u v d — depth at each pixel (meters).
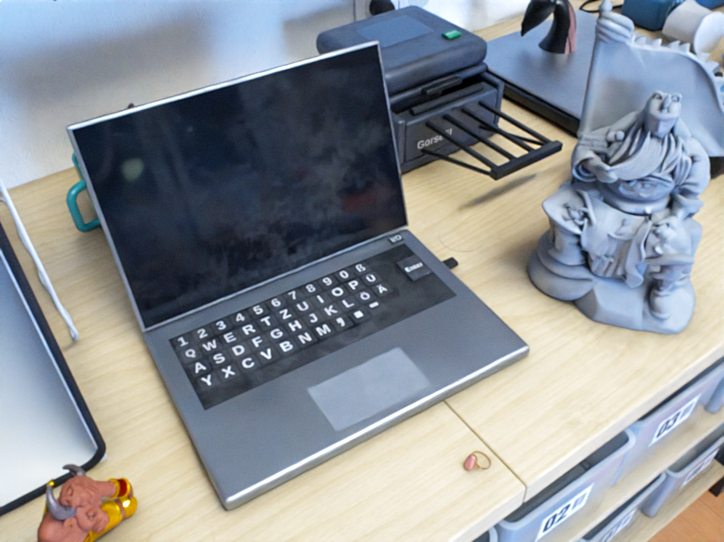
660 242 0.631
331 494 0.570
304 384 0.635
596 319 0.704
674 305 0.687
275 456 0.579
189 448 0.607
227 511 0.561
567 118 0.965
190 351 0.669
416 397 0.621
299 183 0.713
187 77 0.983
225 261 0.701
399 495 0.568
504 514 0.576
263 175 0.692
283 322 0.694
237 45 1.000
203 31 0.958
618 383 0.647
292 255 0.736
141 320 0.678
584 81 1.024
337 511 0.559
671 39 1.169
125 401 0.647
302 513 0.558
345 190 0.742
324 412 0.611
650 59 0.601
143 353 0.691
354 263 0.758
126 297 0.752
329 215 0.742
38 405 0.640
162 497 0.572
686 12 1.133
